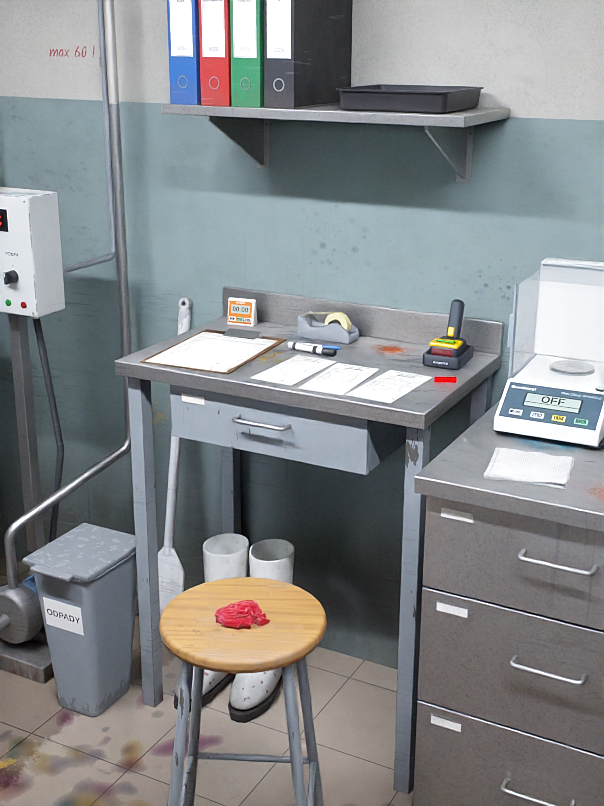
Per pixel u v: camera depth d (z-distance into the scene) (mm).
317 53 2408
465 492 1961
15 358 2838
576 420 2133
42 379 3331
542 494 1925
